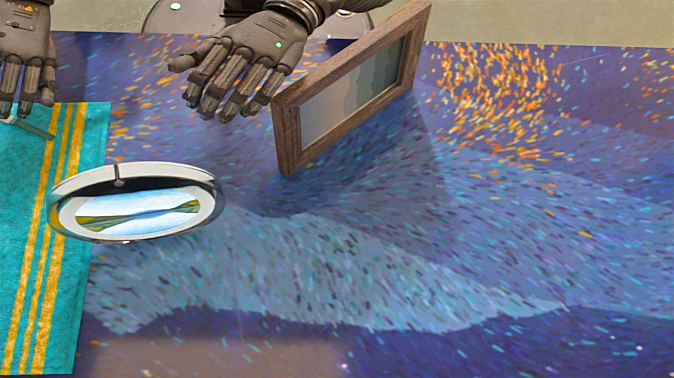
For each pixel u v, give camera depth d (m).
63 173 0.851
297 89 0.707
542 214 0.837
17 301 0.769
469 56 0.957
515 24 1.953
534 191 0.853
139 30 1.923
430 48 0.964
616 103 0.921
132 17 1.946
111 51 0.953
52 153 0.865
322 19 0.756
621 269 0.803
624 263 0.807
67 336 0.751
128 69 0.938
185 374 0.736
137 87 0.923
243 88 0.656
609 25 1.956
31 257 0.796
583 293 0.788
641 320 0.773
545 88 0.932
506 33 1.936
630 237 0.824
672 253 0.814
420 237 0.820
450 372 0.741
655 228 0.830
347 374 0.739
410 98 0.920
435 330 0.764
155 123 0.895
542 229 0.827
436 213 0.836
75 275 0.786
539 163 0.873
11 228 0.814
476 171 0.866
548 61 0.955
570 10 1.982
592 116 0.910
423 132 0.894
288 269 0.797
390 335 0.760
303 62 0.948
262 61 0.658
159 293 0.781
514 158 0.876
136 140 0.882
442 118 0.905
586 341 0.760
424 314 0.773
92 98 0.913
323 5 0.722
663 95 0.929
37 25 0.807
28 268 0.789
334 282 0.790
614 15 1.975
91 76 0.931
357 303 0.778
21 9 0.802
